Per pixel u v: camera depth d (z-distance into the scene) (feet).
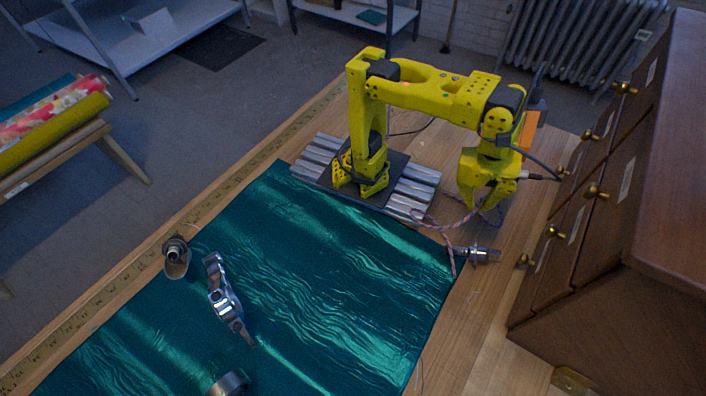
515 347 1.406
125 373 1.397
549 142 2.138
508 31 6.802
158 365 1.412
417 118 2.328
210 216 1.884
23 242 5.331
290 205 1.906
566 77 6.786
